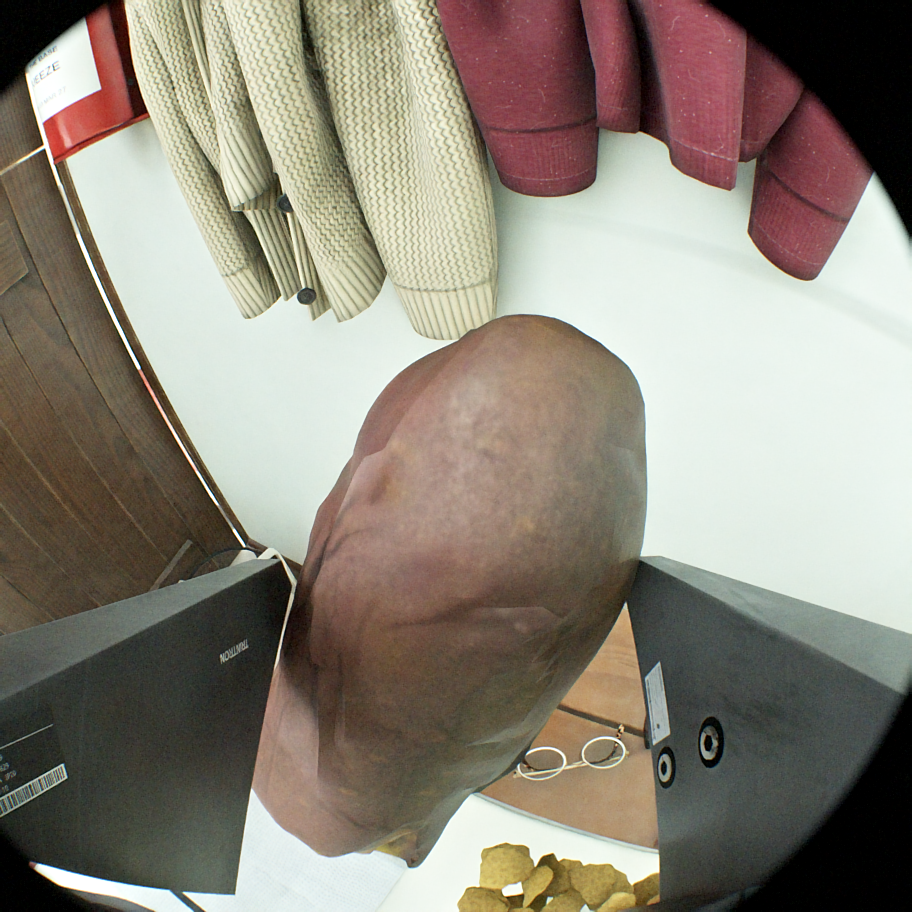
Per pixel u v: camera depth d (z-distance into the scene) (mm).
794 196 152
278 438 728
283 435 714
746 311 267
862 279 190
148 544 945
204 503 1078
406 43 184
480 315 342
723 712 52
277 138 228
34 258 550
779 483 338
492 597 74
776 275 235
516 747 97
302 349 548
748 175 202
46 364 637
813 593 385
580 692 495
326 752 87
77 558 778
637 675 493
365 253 323
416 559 75
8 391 581
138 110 373
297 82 202
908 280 162
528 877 79
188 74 218
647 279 297
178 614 61
